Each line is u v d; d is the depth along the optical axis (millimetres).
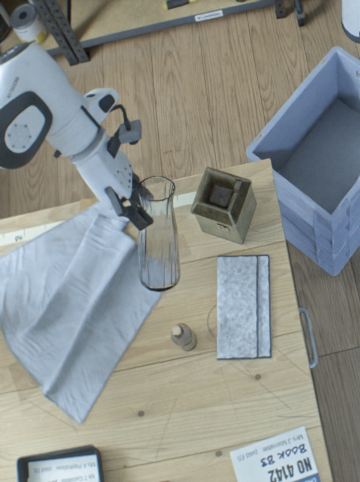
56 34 2195
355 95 1963
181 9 2324
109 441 1174
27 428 1175
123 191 1059
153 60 2379
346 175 1954
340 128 2013
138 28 2297
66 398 1200
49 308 1248
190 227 1345
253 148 1721
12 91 902
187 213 1357
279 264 1320
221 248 1329
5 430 1171
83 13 2315
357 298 2056
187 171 2210
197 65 2373
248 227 1341
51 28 2161
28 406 1192
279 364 1243
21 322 1254
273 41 2418
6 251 1313
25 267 1299
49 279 1291
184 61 2379
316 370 1967
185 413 1201
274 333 1266
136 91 2327
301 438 1189
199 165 2219
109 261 1308
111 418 1191
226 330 1257
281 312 1282
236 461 1169
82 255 1304
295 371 1238
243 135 2266
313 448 1184
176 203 1364
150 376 1226
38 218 1343
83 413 1191
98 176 1031
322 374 1963
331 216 1652
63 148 994
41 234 1328
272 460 1172
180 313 1276
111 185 1045
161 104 2308
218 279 1295
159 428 1188
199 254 1323
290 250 2112
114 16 2310
